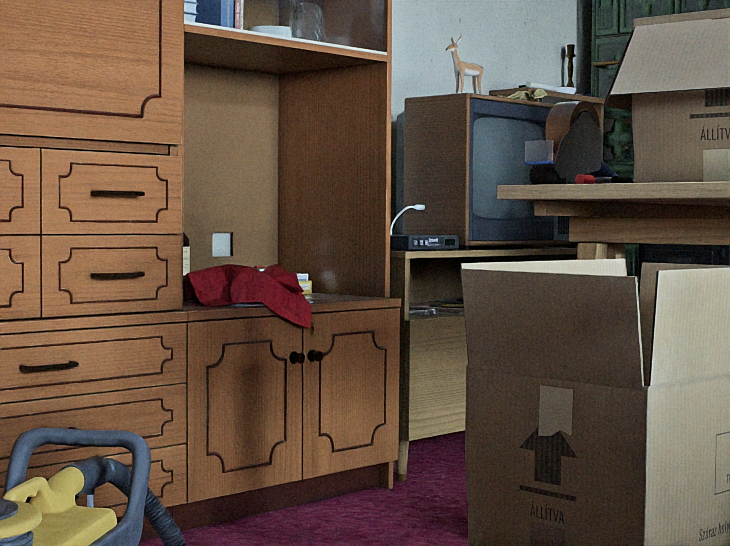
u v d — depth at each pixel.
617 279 1.314
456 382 3.290
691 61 1.759
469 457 1.503
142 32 2.514
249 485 2.753
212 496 2.674
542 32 4.318
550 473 1.407
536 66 4.298
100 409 2.451
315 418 2.900
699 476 1.385
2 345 2.283
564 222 3.699
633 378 1.321
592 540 1.367
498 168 3.459
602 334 1.341
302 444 2.874
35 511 1.280
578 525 1.380
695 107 1.803
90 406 2.431
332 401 2.940
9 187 2.302
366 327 3.019
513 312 1.430
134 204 2.516
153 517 1.702
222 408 2.687
